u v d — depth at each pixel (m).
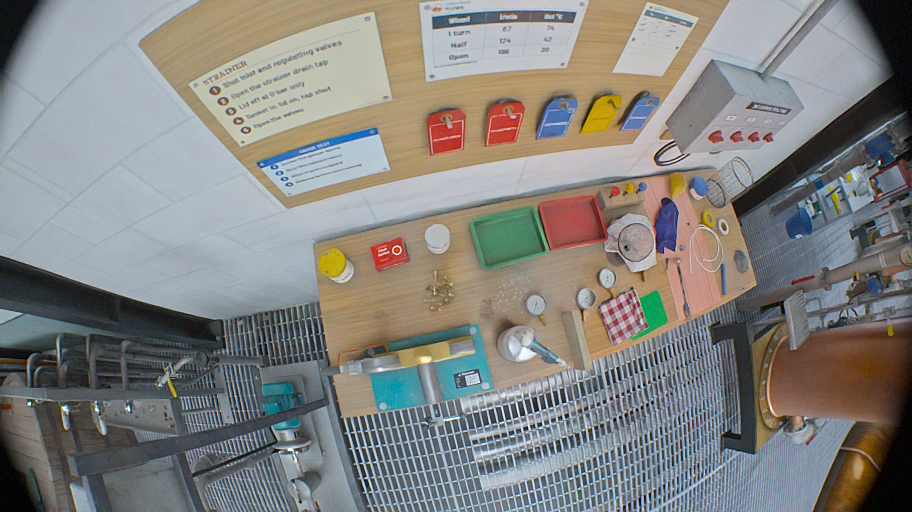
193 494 0.500
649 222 1.001
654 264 1.011
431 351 0.899
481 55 0.487
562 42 0.472
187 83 0.346
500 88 0.580
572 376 2.143
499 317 1.007
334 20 0.357
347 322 1.007
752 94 0.483
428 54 0.465
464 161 0.819
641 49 0.486
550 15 0.410
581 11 0.401
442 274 1.044
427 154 0.754
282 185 0.711
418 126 0.647
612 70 0.552
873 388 0.485
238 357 1.510
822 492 1.183
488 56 0.491
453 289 1.031
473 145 0.758
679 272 1.026
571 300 1.016
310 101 0.496
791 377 1.089
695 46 0.459
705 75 0.554
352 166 0.723
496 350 0.981
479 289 1.030
